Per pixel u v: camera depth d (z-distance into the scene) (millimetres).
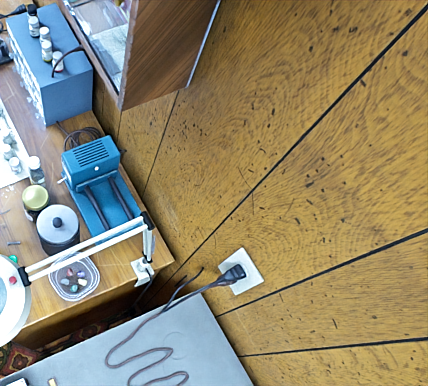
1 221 955
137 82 528
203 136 616
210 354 806
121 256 922
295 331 594
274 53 422
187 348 811
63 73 920
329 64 368
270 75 439
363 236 408
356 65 346
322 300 507
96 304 1091
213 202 668
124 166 1042
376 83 336
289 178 474
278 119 453
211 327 825
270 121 466
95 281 851
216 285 687
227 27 473
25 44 950
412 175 338
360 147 371
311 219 467
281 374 691
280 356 668
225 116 543
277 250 553
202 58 541
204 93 568
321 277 491
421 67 302
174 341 816
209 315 834
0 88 1091
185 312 836
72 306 886
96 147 902
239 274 648
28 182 991
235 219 624
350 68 351
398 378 444
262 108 470
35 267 580
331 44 359
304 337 579
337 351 522
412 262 370
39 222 825
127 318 1631
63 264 576
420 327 391
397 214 364
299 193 468
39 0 1183
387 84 328
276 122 458
